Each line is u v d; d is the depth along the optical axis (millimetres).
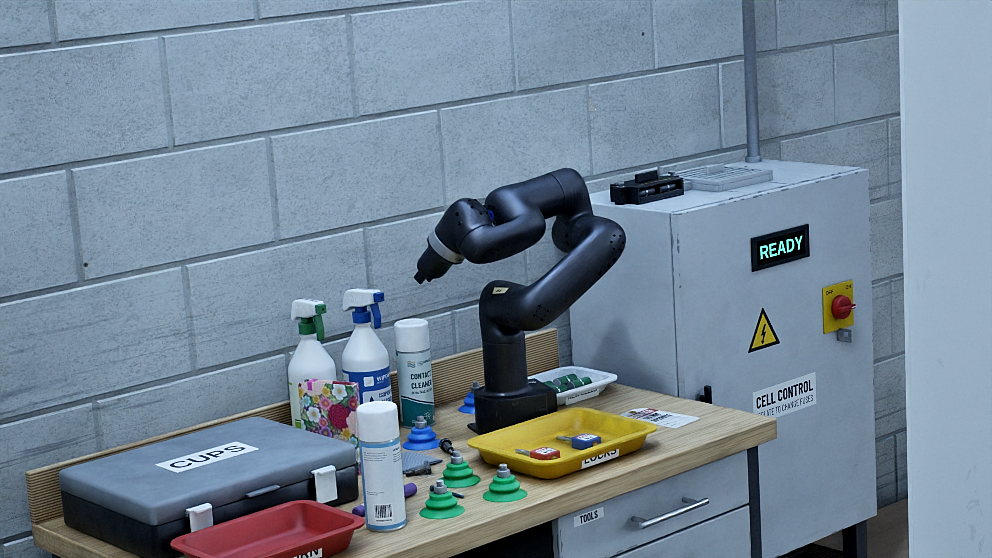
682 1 4122
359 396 3443
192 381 3394
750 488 3498
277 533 2994
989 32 1205
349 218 3586
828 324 3992
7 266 3126
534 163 3888
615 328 3834
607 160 4026
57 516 3167
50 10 3131
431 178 3709
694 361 3729
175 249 3339
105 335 3264
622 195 3769
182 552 2840
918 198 1271
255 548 2948
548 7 3864
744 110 4298
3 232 3115
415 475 3276
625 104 4043
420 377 3537
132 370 3308
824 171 4022
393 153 3639
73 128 3179
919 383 1299
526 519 3081
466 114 3751
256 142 3426
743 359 3827
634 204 3769
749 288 3814
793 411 3952
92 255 3230
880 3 4583
